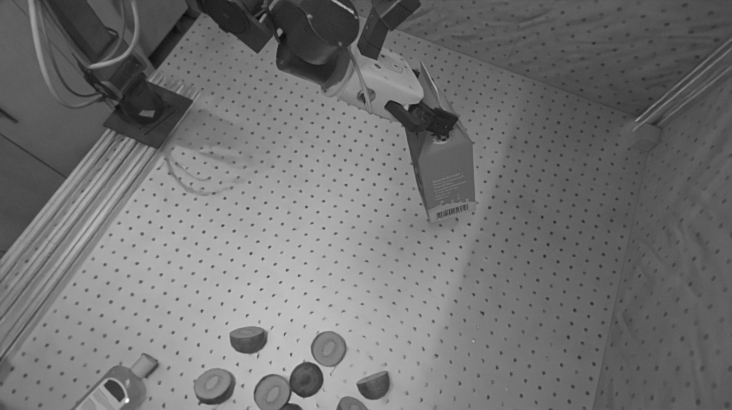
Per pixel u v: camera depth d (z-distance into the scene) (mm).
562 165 873
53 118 1388
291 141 873
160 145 833
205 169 843
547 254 801
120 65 722
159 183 829
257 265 775
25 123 1307
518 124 906
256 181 837
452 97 927
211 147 862
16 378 694
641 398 603
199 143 864
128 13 1704
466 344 735
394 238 802
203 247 784
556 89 944
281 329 734
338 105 910
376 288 766
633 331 683
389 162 863
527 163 872
